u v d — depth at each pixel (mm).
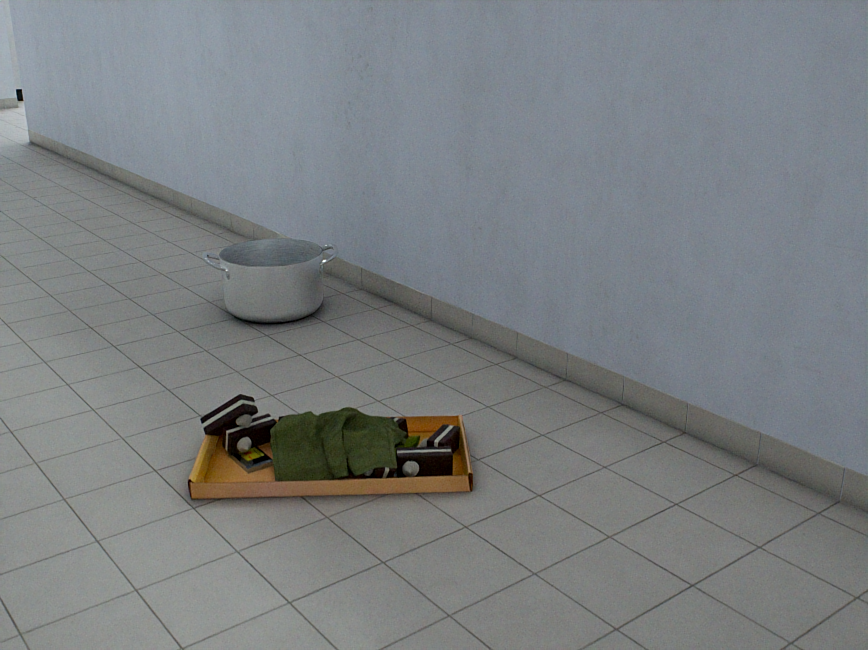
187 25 4006
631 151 2249
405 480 2023
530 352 2695
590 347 2501
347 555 1825
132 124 4746
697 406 2255
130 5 4443
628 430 2314
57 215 4372
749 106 1974
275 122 3584
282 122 3542
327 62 3210
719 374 2184
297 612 1664
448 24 2674
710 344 2186
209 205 4217
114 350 2815
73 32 5142
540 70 2428
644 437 2279
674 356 2279
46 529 1915
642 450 2218
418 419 2299
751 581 1743
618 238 2340
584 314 2492
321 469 2056
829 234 1893
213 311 3134
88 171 5328
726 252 2097
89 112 5215
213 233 4062
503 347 2787
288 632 1614
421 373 2646
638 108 2205
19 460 2185
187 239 3973
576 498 2018
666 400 2327
